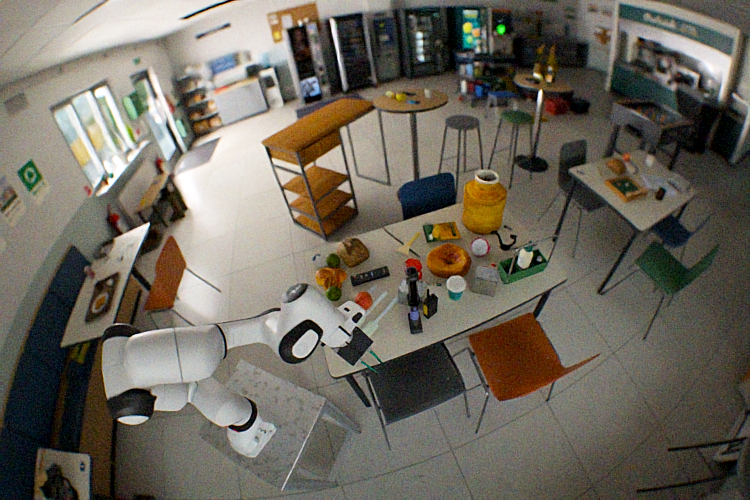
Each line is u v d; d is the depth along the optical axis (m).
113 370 0.376
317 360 1.882
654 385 1.218
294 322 0.596
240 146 4.980
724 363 1.031
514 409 1.433
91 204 2.348
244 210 3.350
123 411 0.343
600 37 6.305
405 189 1.833
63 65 1.742
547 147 3.503
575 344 1.627
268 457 0.813
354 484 1.258
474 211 1.426
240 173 4.120
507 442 1.298
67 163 1.967
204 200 3.732
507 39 6.138
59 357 1.355
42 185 1.576
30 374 0.991
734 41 1.638
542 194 2.801
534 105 4.699
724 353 1.081
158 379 0.394
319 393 1.705
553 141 3.616
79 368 1.399
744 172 2.530
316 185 2.585
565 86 2.432
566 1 6.223
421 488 1.199
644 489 0.746
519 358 1.265
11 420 0.638
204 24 4.761
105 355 0.388
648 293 1.718
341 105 2.646
